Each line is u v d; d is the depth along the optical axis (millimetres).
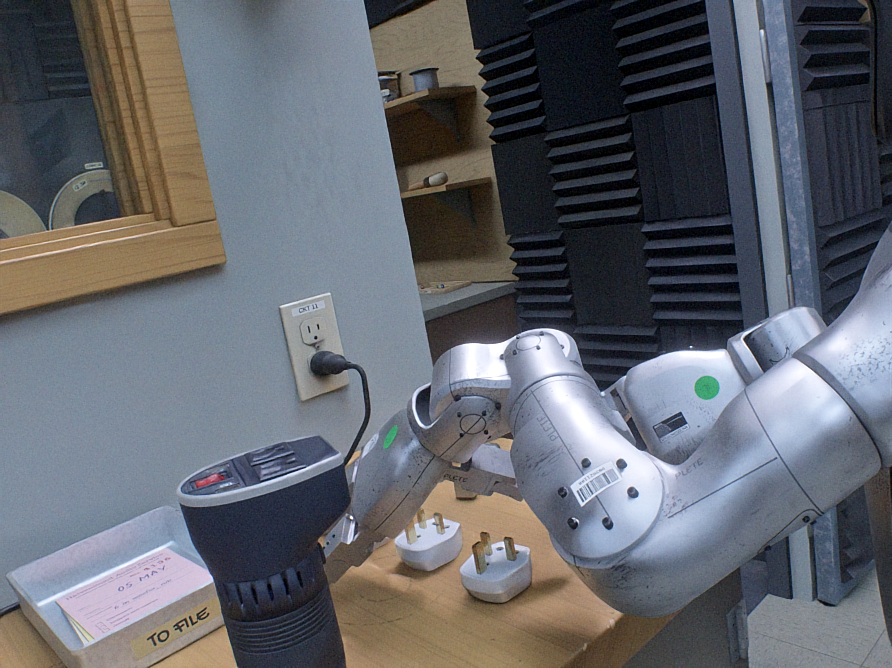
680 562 325
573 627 485
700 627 592
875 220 1768
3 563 658
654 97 1941
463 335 2408
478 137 2493
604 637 477
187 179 755
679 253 2045
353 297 913
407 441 499
